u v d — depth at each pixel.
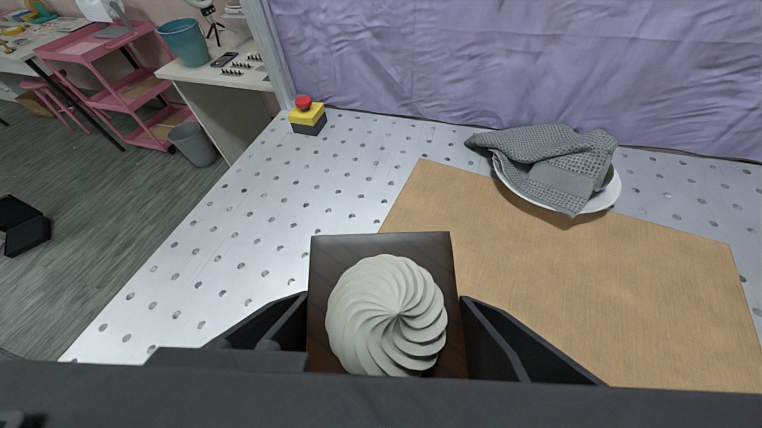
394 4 0.521
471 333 0.085
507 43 0.511
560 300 0.398
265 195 0.582
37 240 1.652
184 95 1.472
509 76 0.551
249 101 1.925
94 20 1.717
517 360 0.059
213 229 0.534
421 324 0.070
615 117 0.548
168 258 0.493
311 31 0.617
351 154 0.633
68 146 2.300
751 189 0.498
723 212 0.473
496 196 0.523
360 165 0.608
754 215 0.465
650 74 0.477
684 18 0.412
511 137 0.556
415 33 0.550
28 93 2.582
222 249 0.497
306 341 0.087
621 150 0.582
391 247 0.097
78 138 2.364
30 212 1.725
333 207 0.539
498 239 0.466
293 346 0.082
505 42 0.511
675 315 0.375
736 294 0.386
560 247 0.449
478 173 0.569
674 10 0.410
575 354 0.355
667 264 0.419
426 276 0.082
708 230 0.454
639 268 0.419
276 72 0.673
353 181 0.579
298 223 0.521
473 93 0.603
